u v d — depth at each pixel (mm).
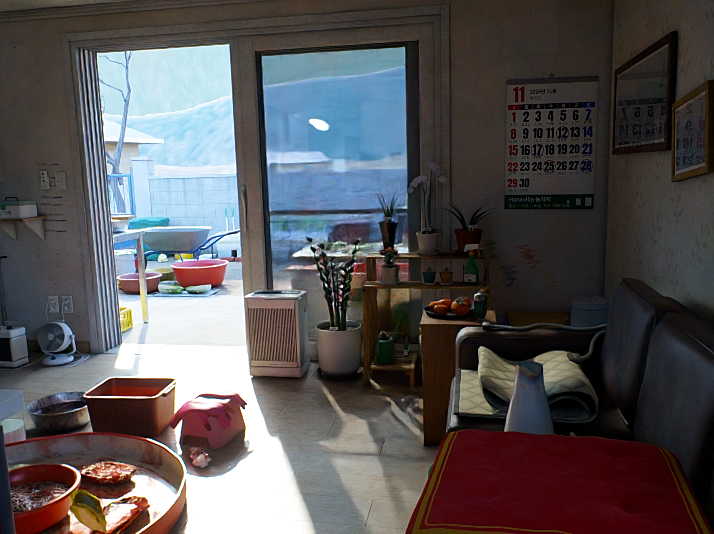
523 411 1573
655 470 1066
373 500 2333
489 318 2747
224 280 7241
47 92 4135
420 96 3720
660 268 2563
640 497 968
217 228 9283
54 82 4115
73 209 4236
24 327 4454
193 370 3938
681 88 2306
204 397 2987
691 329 1532
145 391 3172
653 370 1642
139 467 2641
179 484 2480
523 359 2363
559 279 3720
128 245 9603
